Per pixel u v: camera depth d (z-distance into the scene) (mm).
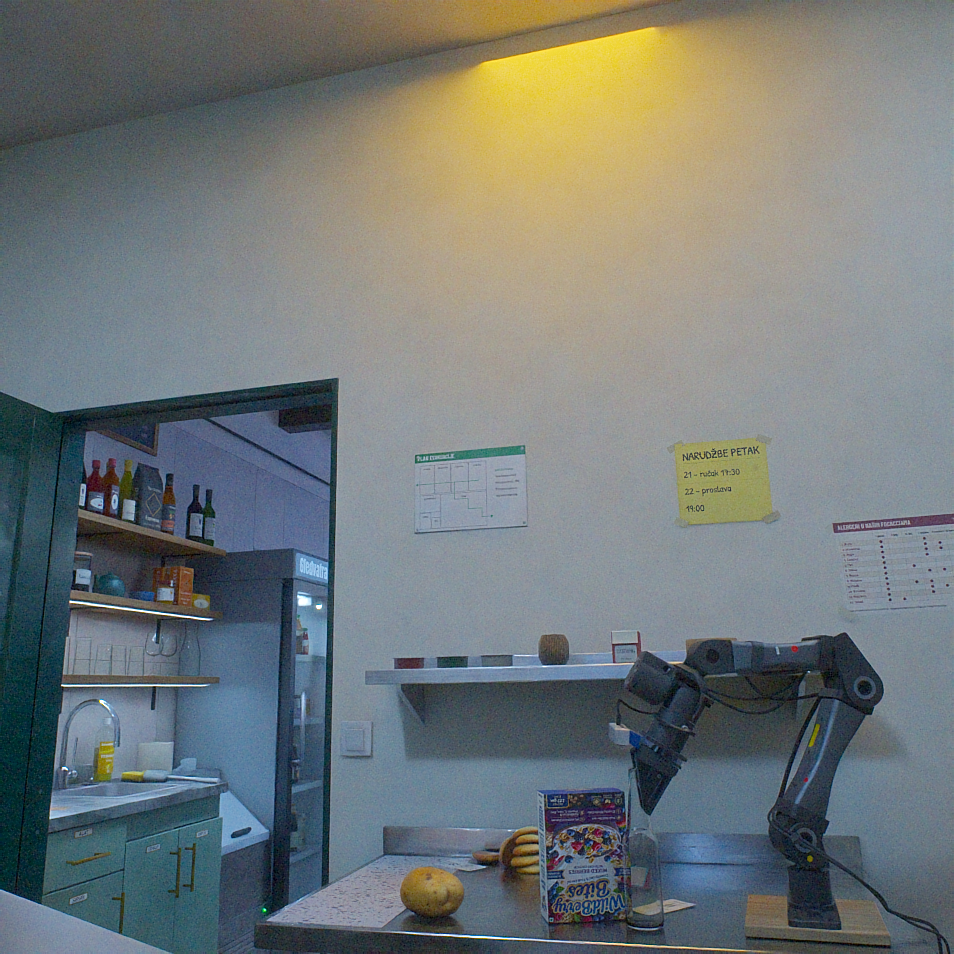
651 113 2236
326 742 2061
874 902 1359
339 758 2047
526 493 2076
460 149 2368
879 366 1928
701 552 1936
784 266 2042
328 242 2413
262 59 2481
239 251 2490
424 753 1996
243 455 4955
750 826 1776
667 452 2011
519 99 2356
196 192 2587
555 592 2003
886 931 1200
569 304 2169
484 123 2368
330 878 1985
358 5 2291
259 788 3885
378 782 2008
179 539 3784
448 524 2111
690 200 2148
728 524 1934
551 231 2232
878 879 1692
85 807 2671
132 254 2597
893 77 2081
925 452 1858
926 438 1864
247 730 3968
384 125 2458
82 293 2614
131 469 3598
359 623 2116
